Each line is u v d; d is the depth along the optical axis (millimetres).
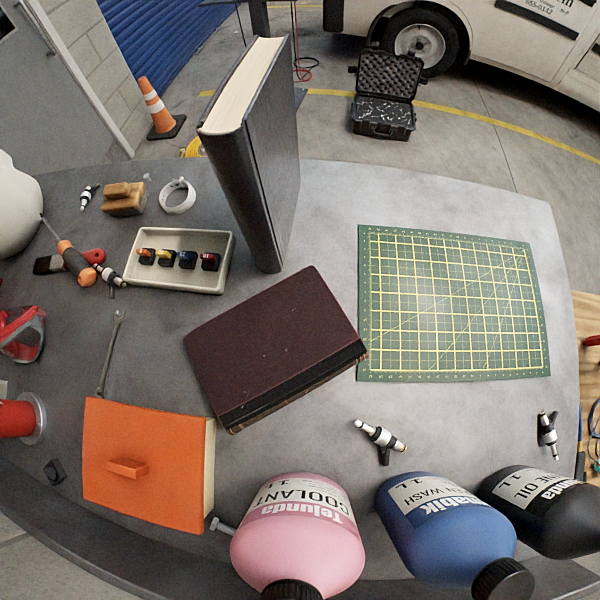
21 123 776
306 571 132
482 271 369
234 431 291
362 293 363
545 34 1107
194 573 218
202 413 321
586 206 1483
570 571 170
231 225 404
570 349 328
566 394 307
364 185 422
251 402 298
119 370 338
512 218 401
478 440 298
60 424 310
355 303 362
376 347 340
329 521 178
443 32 1414
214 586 204
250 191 211
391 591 218
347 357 311
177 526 223
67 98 988
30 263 402
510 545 134
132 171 455
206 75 1987
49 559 157
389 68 1416
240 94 170
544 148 1663
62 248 357
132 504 229
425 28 1448
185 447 252
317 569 135
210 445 292
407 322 349
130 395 327
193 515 228
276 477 283
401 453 300
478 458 291
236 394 302
